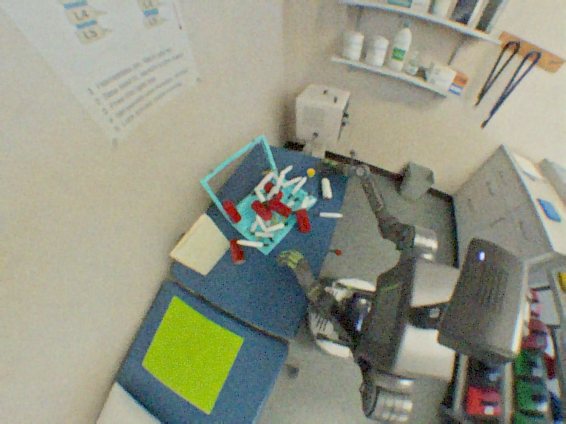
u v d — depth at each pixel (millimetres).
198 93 658
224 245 744
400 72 868
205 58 593
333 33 924
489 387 598
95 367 399
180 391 440
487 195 1045
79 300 360
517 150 878
